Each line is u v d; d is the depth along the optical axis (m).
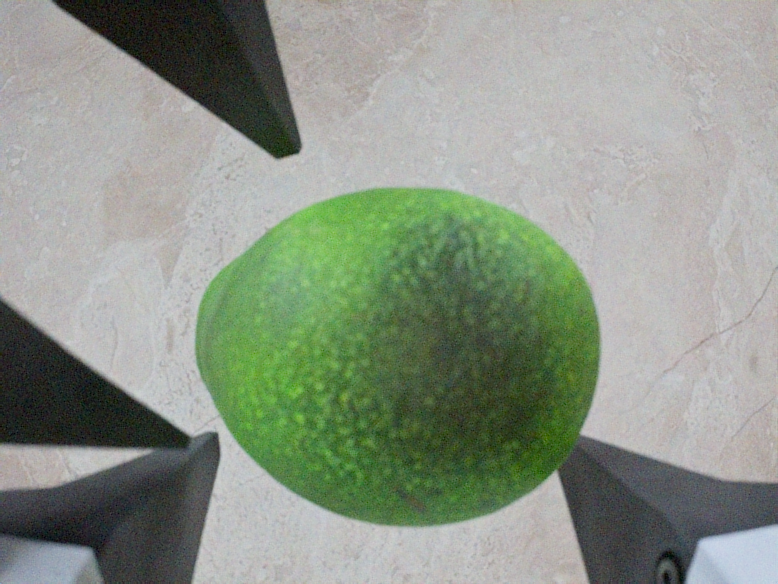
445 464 0.082
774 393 0.215
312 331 0.087
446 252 0.086
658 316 0.218
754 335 0.218
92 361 0.208
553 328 0.084
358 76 0.229
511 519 0.205
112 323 0.211
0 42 0.228
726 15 0.242
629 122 0.230
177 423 0.206
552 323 0.084
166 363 0.209
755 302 0.220
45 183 0.218
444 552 0.202
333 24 0.232
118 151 0.221
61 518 0.069
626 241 0.222
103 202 0.218
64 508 0.073
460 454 0.081
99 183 0.219
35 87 0.225
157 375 0.208
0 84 0.225
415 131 0.226
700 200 0.226
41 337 0.061
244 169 0.221
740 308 0.220
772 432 0.212
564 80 0.232
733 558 0.059
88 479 0.086
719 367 0.216
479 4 0.236
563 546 0.204
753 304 0.220
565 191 0.224
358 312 0.084
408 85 0.229
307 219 0.103
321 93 0.227
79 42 0.228
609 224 0.223
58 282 0.212
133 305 0.212
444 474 0.082
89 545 0.065
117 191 0.218
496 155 0.225
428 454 0.081
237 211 0.219
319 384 0.085
